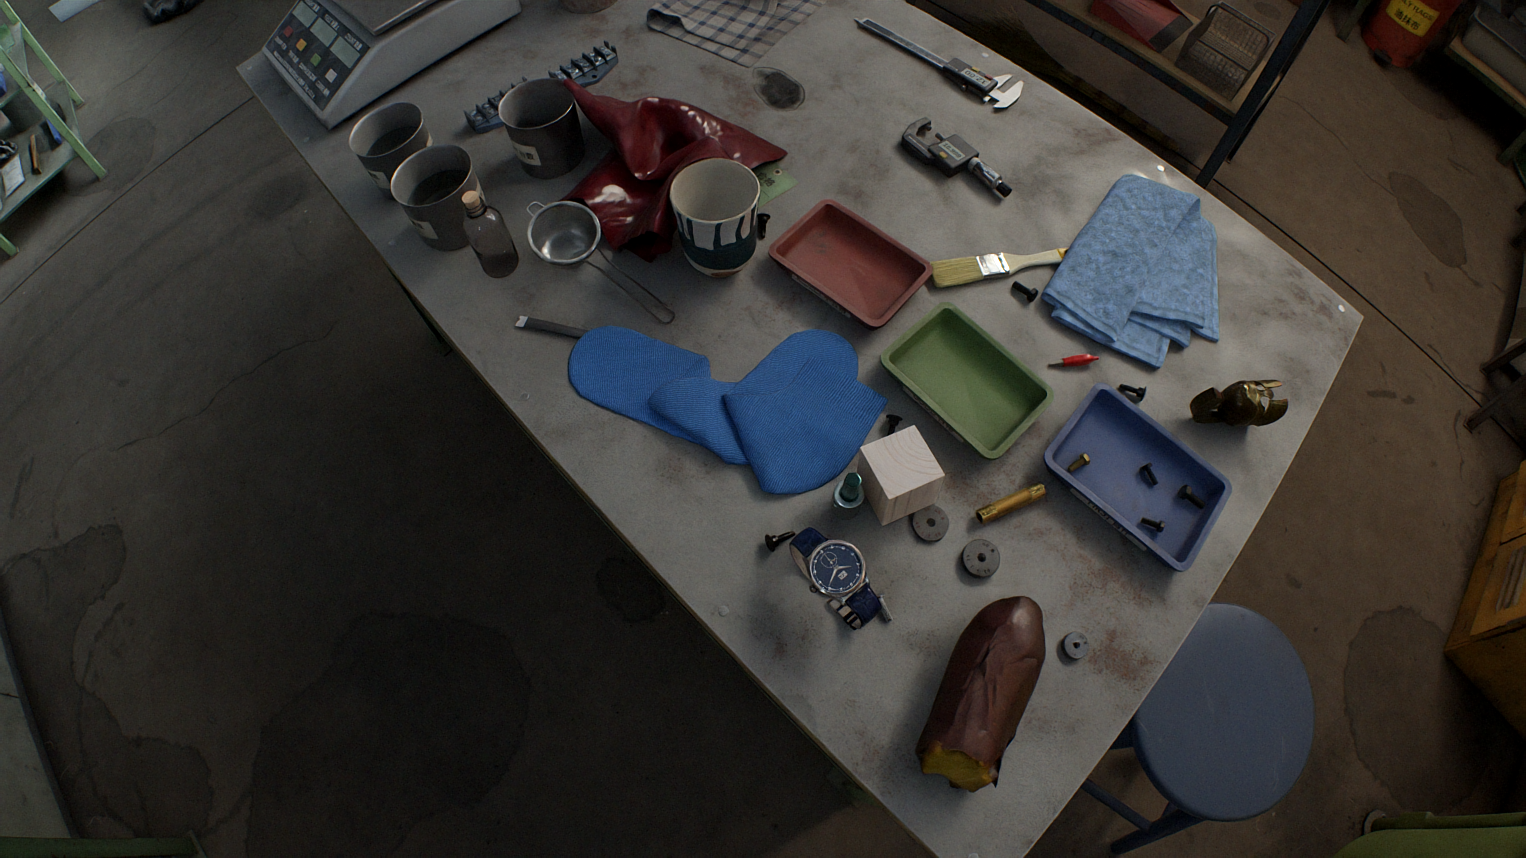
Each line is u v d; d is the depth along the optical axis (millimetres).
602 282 700
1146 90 1981
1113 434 620
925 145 760
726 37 865
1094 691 527
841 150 775
